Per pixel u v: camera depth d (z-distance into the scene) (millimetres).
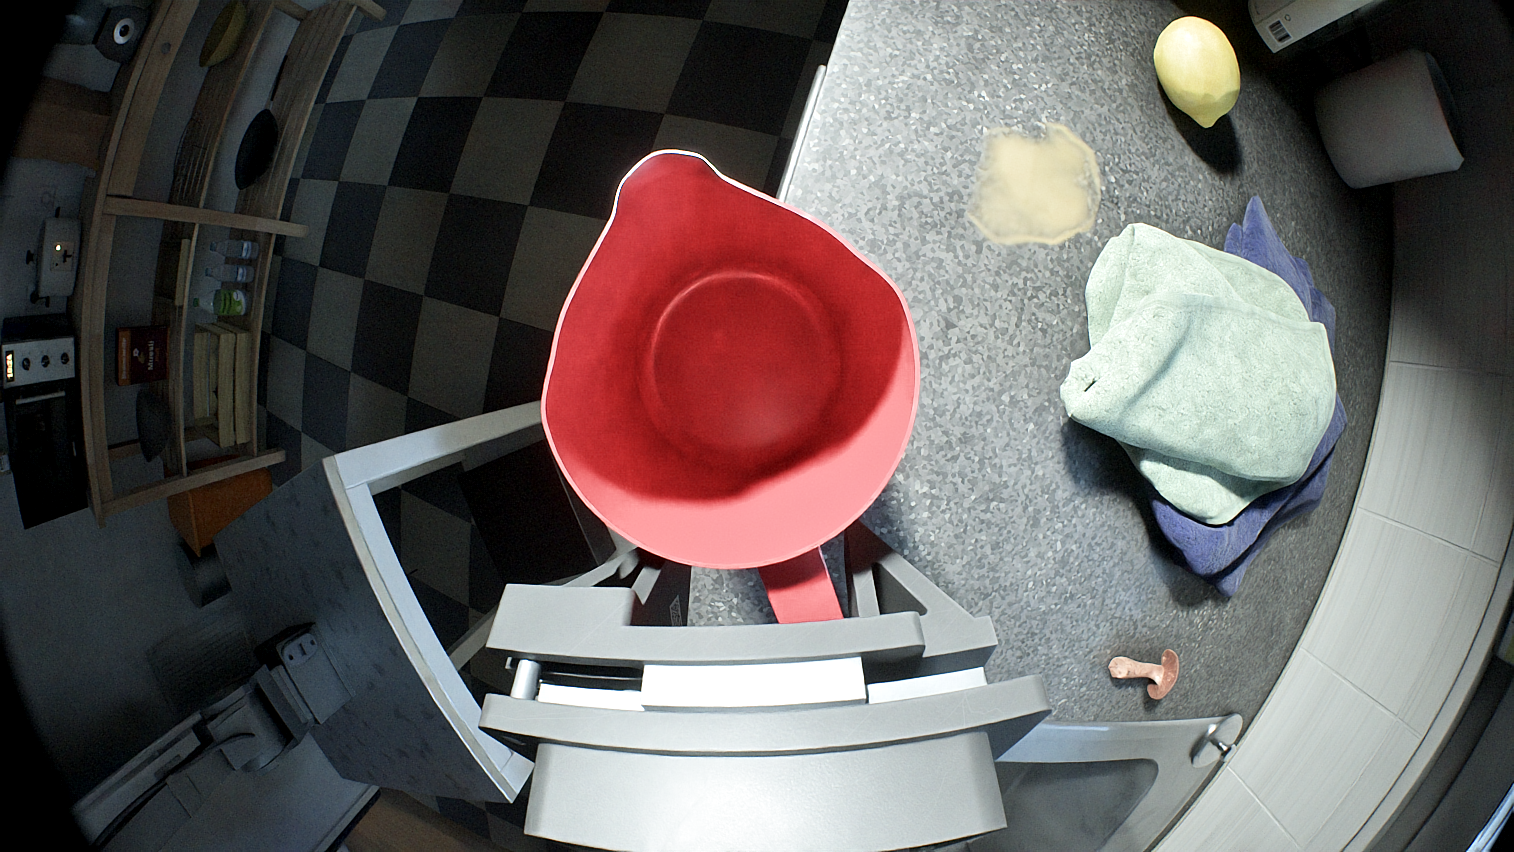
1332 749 181
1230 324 193
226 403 946
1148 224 238
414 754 363
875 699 80
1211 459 208
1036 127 233
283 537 331
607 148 1098
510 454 877
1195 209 234
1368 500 242
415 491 1239
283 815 769
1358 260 228
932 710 70
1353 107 163
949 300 249
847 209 244
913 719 69
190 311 886
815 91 330
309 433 1230
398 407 1204
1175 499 223
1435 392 172
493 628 84
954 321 250
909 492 263
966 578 270
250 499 1142
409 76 1057
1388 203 214
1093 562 267
